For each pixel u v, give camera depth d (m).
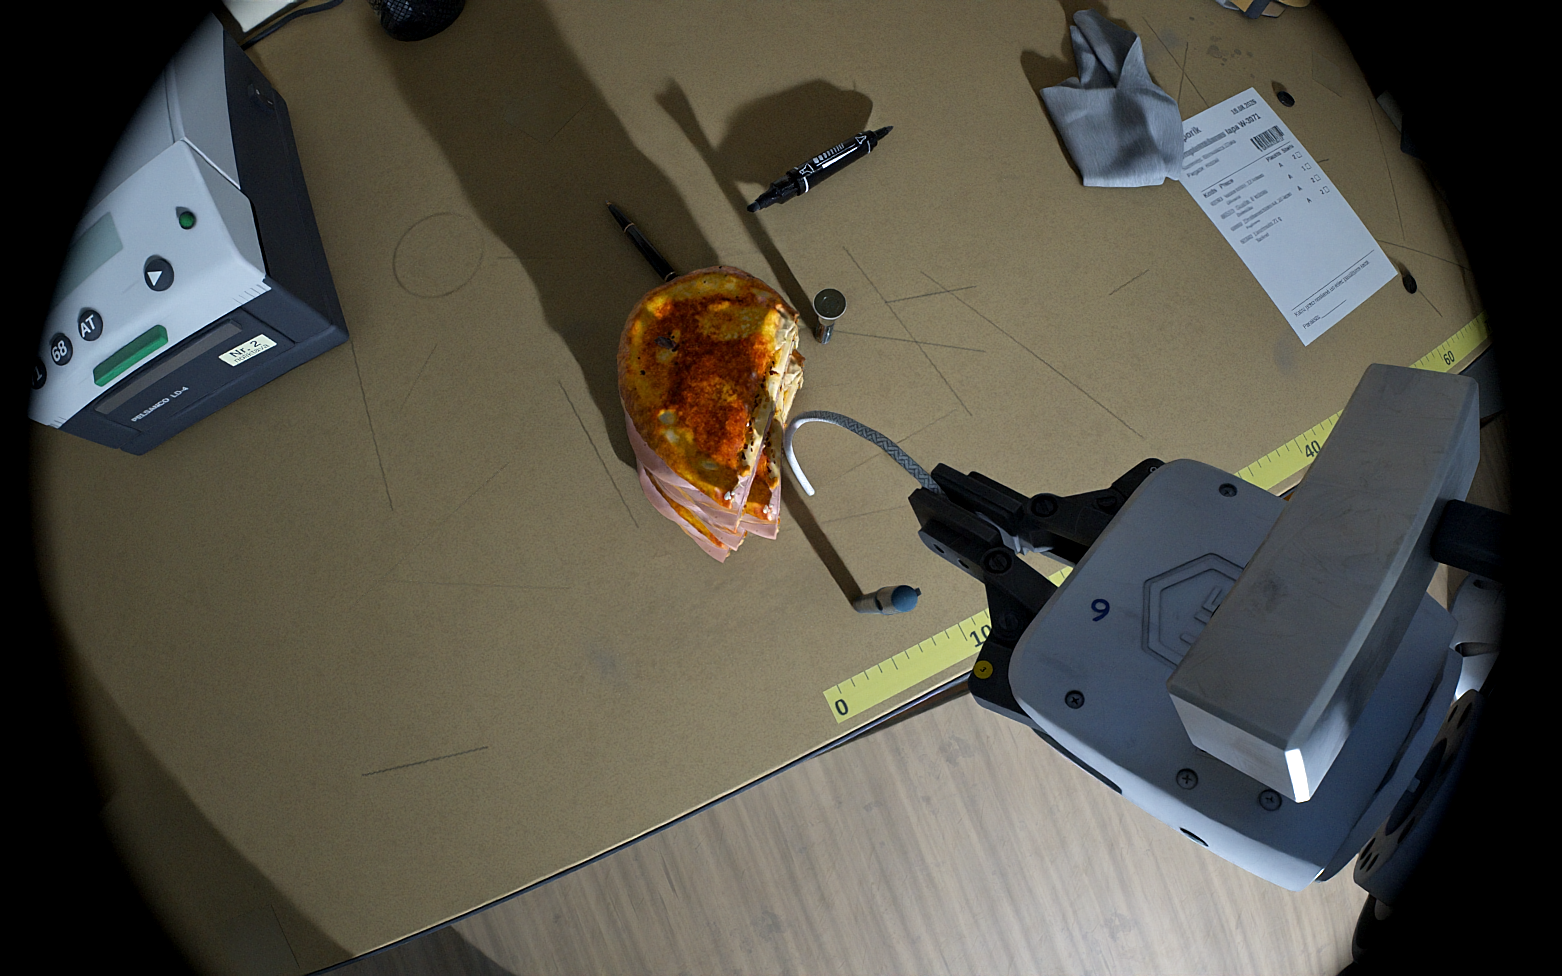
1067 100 0.487
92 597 0.423
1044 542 0.238
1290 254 0.476
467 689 0.416
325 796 0.402
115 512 0.435
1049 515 0.229
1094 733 0.172
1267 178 0.489
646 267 0.469
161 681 0.413
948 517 0.241
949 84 0.500
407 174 0.484
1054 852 0.491
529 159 0.485
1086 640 0.185
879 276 0.468
